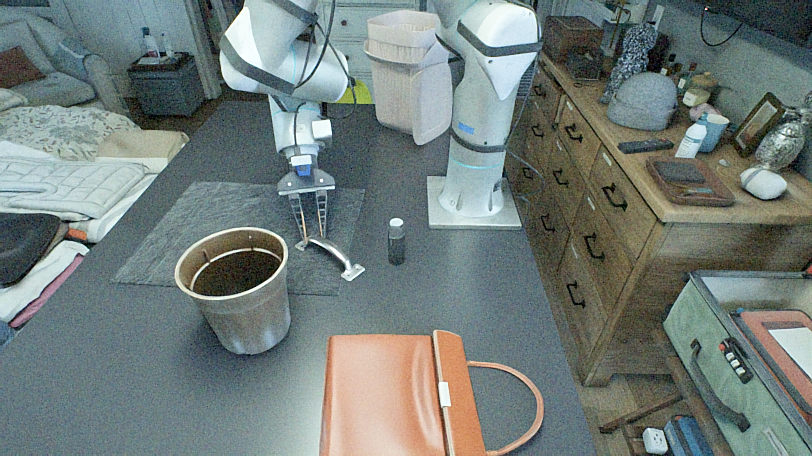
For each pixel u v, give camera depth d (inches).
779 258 48.65
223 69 28.59
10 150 50.86
